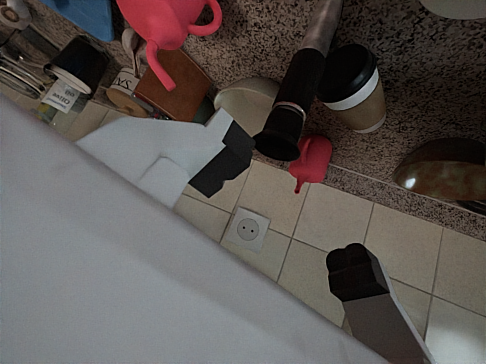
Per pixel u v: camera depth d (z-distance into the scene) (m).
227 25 0.274
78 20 0.358
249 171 0.539
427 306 0.433
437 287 0.441
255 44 0.284
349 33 0.226
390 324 0.072
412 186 0.369
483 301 0.429
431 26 0.194
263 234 0.484
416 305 0.435
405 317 0.071
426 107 0.272
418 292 0.440
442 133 0.300
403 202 0.477
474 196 0.320
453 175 0.342
